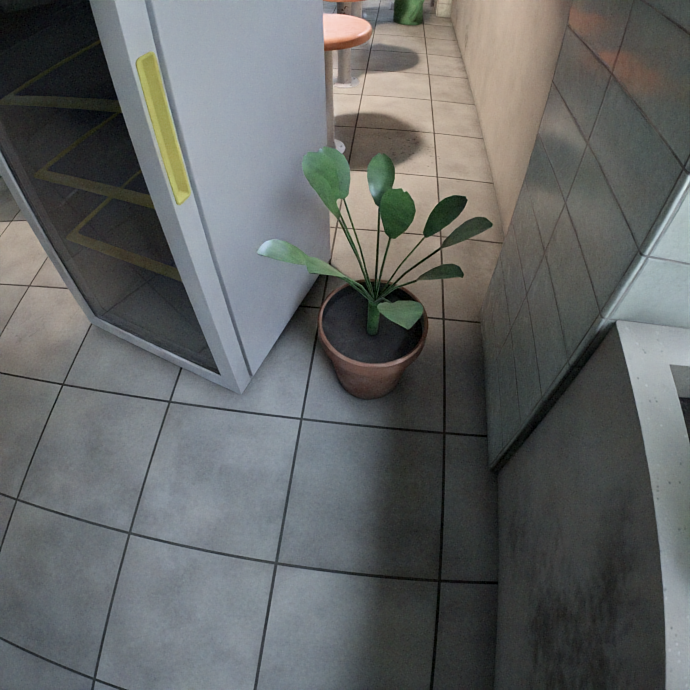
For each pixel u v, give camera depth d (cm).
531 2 95.2
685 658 25.5
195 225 61.8
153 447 91.2
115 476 87.2
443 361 102.6
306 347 105.6
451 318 109.8
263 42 58.6
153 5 38.7
